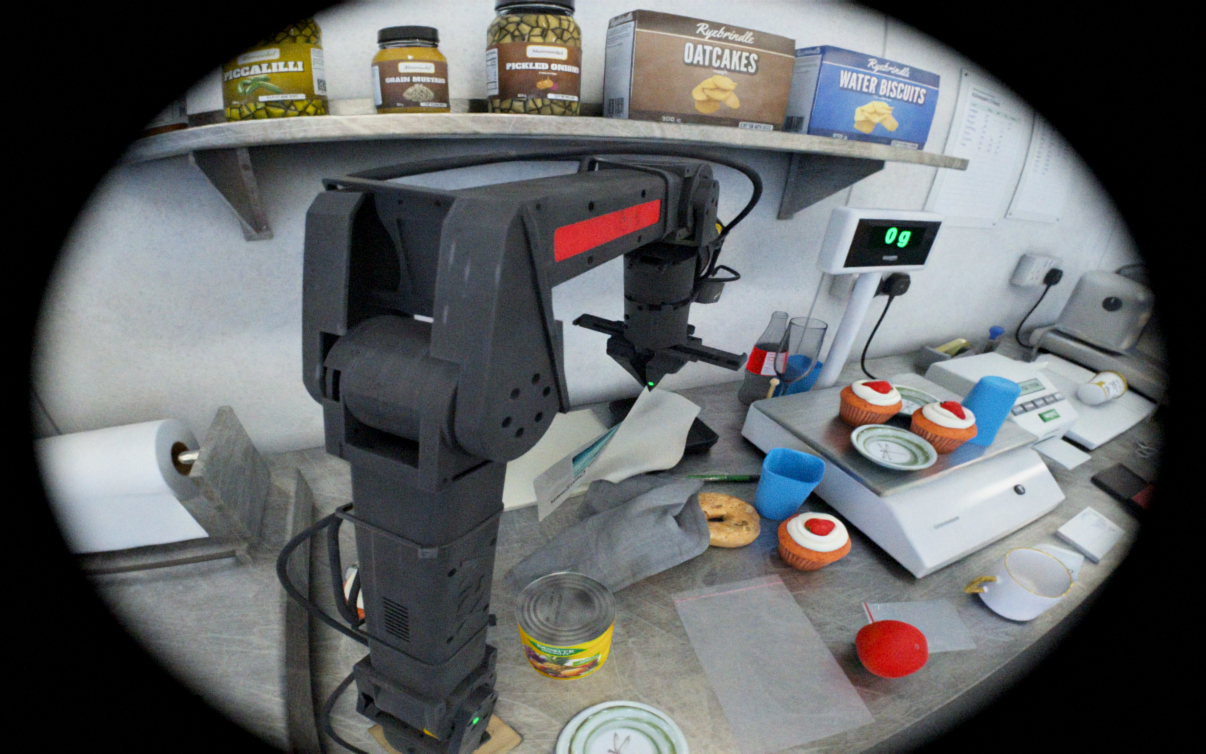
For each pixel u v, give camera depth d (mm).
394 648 231
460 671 249
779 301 819
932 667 390
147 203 414
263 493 477
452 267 141
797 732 341
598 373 781
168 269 464
